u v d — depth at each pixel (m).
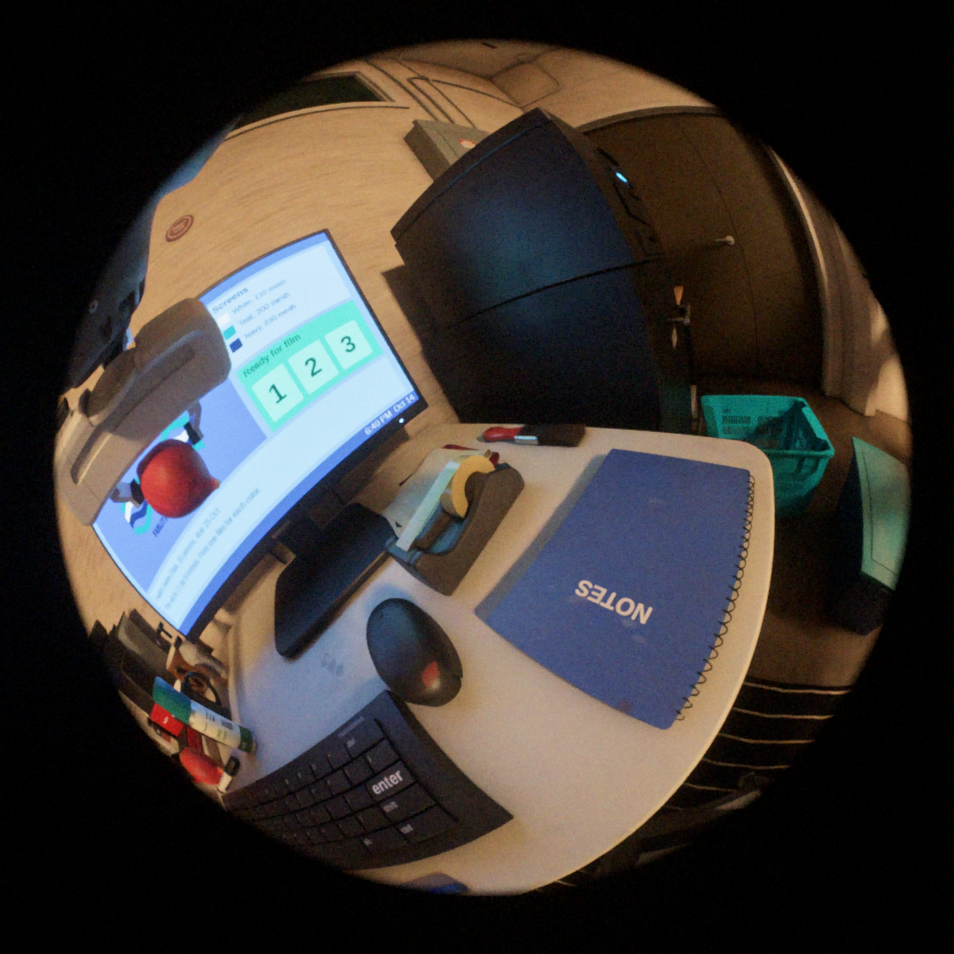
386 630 0.170
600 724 0.092
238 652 0.243
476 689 0.142
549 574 0.185
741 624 0.089
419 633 0.163
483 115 0.442
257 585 0.380
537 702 0.120
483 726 0.117
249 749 0.081
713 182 0.413
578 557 0.185
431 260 0.364
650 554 0.156
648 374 0.282
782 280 0.542
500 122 0.511
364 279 0.449
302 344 0.270
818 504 0.442
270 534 0.273
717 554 0.126
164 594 0.140
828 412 0.564
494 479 0.255
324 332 0.287
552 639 0.144
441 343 0.503
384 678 0.140
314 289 0.260
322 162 0.249
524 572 0.210
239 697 0.161
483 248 0.298
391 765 0.088
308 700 0.159
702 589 0.116
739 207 0.423
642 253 0.231
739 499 0.141
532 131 0.118
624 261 0.206
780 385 0.956
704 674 0.083
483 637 0.176
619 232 0.183
